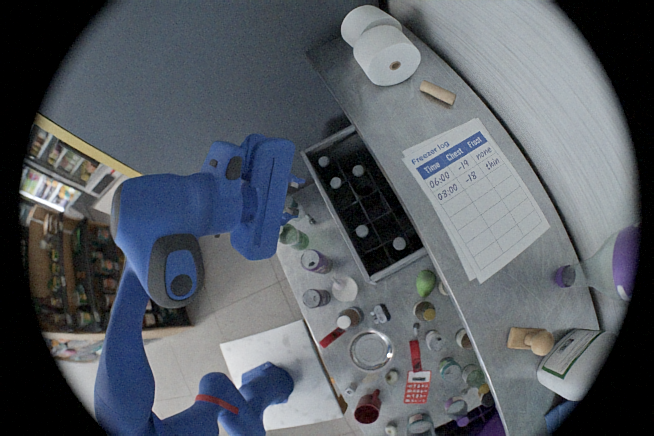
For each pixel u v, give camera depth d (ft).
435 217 1.224
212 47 1.407
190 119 1.852
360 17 1.271
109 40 0.920
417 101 1.392
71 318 3.340
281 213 1.531
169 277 0.967
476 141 1.255
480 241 1.139
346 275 3.074
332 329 2.950
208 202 1.088
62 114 1.060
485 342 1.023
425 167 1.283
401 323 2.806
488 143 1.238
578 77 0.586
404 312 2.831
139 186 0.884
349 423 4.957
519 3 0.623
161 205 0.928
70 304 3.565
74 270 4.047
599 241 0.815
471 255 1.135
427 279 2.626
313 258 2.644
